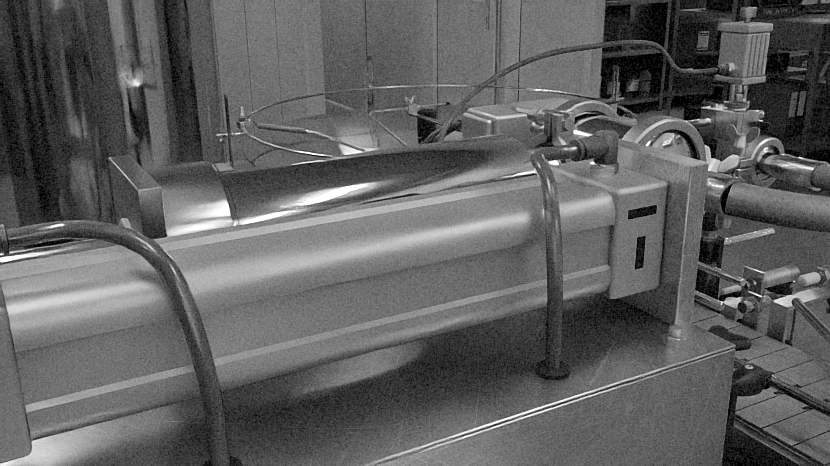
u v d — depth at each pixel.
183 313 0.408
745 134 0.984
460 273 0.509
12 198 2.749
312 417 0.482
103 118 0.767
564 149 0.562
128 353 0.421
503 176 0.669
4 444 0.398
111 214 2.840
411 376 0.526
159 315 0.419
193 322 0.408
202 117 3.056
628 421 0.531
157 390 0.430
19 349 0.391
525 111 0.748
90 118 2.722
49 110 2.671
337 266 0.461
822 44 4.716
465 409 0.488
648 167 0.583
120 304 0.409
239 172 0.596
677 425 0.556
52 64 2.632
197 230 0.546
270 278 0.443
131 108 2.786
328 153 2.148
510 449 0.486
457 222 0.501
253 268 0.440
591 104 0.796
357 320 0.482
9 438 0.398
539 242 0.533
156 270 0.411
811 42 4.780
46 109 2.668
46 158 2.715
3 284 0.422
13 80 2.625
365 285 0.478
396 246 0.478
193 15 2.946
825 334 0.972
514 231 0.515
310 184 0.600
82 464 0.442
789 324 3.109
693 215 0.564
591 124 0.770
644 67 7.044
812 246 3.895
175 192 0.550
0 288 0.405
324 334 0.472
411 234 0.485
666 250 0.582
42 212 2.769
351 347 0.481
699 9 5.586
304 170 0.608
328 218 0.510
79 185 2.769
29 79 2.630
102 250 0.455
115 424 0.478
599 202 0.547
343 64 6.915
